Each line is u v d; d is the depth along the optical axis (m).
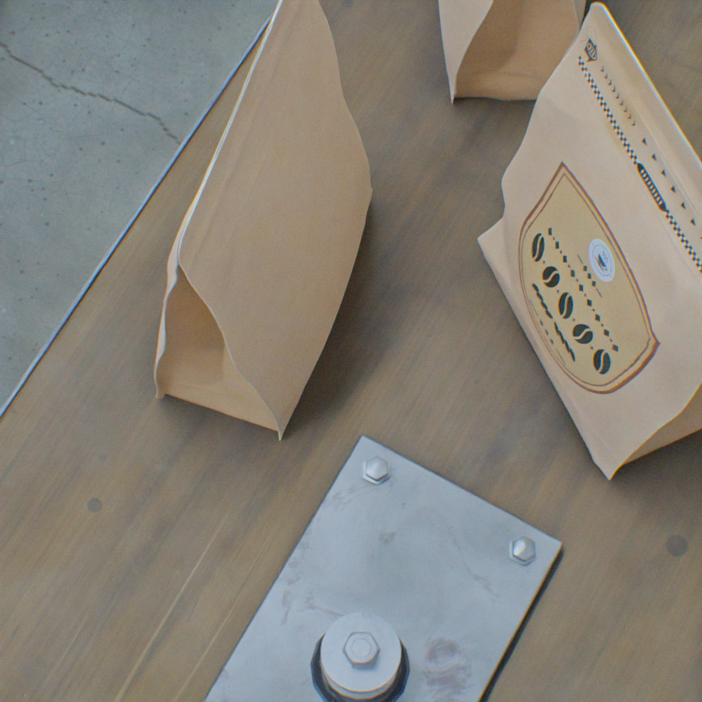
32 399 0.765
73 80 1.853
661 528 0.745
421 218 0.799
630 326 0.665
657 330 0.645
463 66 0.799
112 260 0.790
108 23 1.880
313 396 0.766
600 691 0.719
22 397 0.765
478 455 0.757
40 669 0.720
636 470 0.755
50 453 0.756
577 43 0.644
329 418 0.763
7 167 1.814
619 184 0.641
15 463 0.754
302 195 0.669
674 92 0.825
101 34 1.875
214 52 1.867
